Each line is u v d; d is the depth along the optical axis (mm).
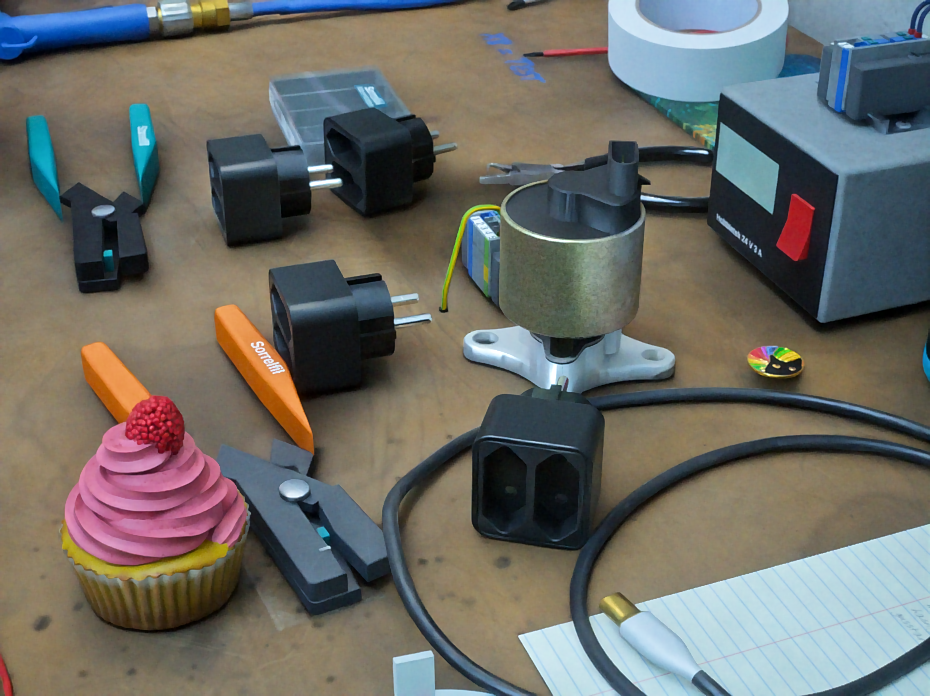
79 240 710
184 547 481
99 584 482
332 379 617
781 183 673
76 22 982
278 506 533
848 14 1016
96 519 478
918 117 676
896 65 656
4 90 929
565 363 604
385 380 636
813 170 646
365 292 620
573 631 498
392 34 1023
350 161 774
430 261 731
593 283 582
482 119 890
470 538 543
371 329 620
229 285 708
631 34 899
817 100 696
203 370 642
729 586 518
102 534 476
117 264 712
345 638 496
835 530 548
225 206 726
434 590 517
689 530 547
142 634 496
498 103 913
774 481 574
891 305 677
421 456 587
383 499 563
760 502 562
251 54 987
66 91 928
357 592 508
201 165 829
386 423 607
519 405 534
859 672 481
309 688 475
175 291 703
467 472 578
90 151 846
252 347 622
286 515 528
